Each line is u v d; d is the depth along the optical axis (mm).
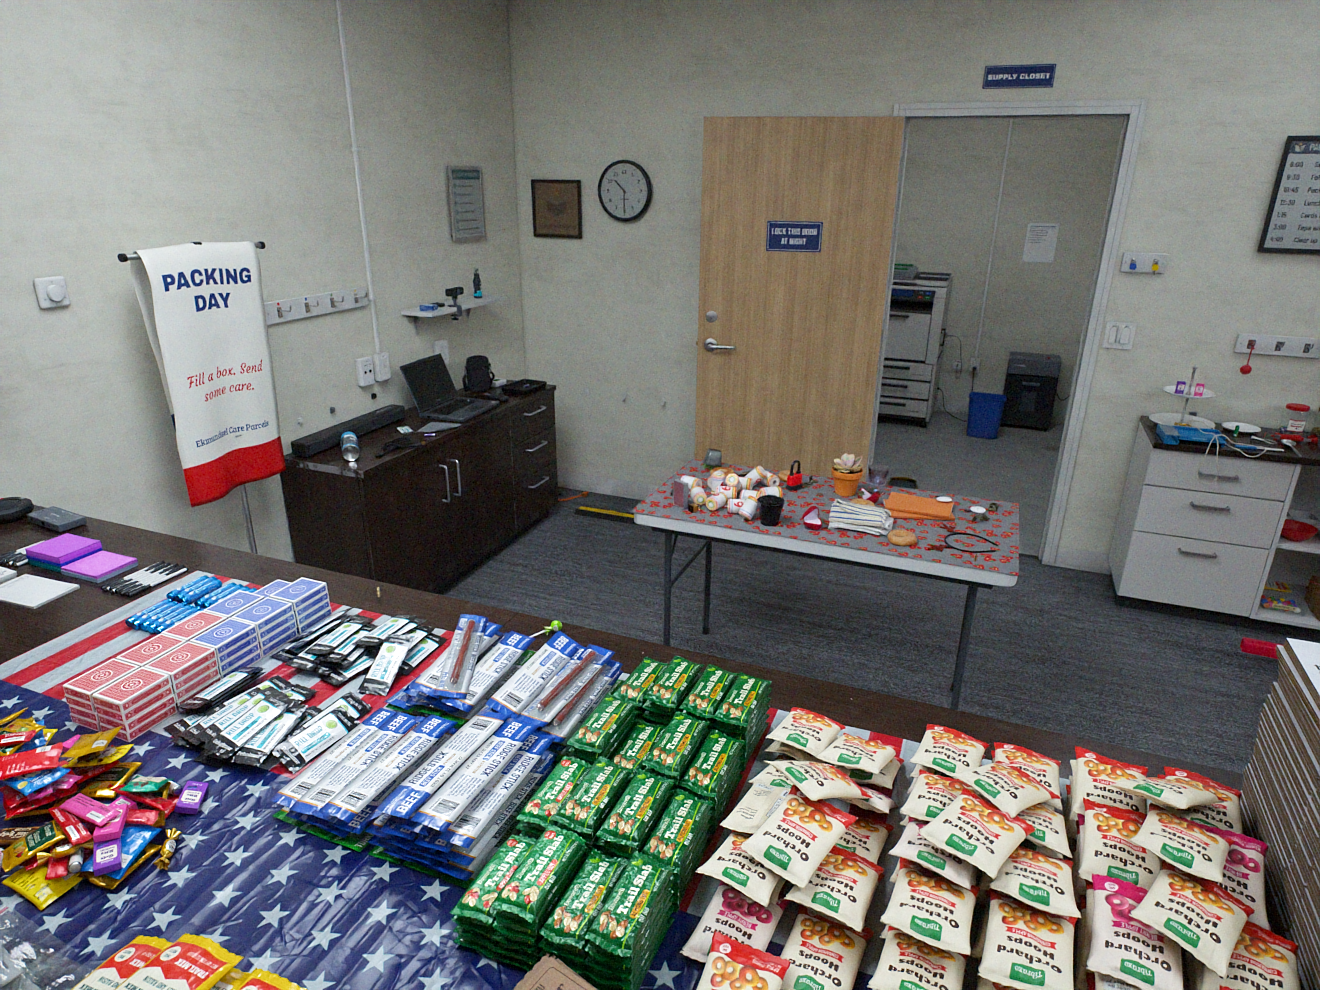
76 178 2424
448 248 4081
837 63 3766
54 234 2391
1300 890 977
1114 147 5828
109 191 2518
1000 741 1401
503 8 4211
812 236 3912
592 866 1033
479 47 4077
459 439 3678
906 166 6361
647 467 4837
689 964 998
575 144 4352
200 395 2684
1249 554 3423
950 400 6813
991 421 6078
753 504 2720
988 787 1089
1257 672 3263
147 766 1319
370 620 1691
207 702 1443
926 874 1002
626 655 1638
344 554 3294
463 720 1405
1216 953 870
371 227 3569
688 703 1328
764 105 3941
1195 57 3285
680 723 1276
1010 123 6002
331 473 3174
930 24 3581
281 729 1359
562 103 4305
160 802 1184
